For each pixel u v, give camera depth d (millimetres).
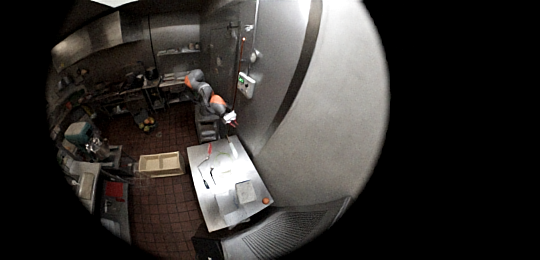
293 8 277
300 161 372
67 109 903
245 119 933
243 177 718
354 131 139
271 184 591
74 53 581
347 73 162
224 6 845
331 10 136
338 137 200
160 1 1064
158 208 780
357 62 118
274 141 580
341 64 178
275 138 570
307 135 349
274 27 424
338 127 206
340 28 138
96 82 1768
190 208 884
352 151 131
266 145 661
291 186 398
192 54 2622
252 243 146
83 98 1406
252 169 777
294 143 424
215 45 1373
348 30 113
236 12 699
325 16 169
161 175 1196
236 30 782
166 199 935
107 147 780
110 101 1860
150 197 891
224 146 999
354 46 113
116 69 1945
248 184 649
